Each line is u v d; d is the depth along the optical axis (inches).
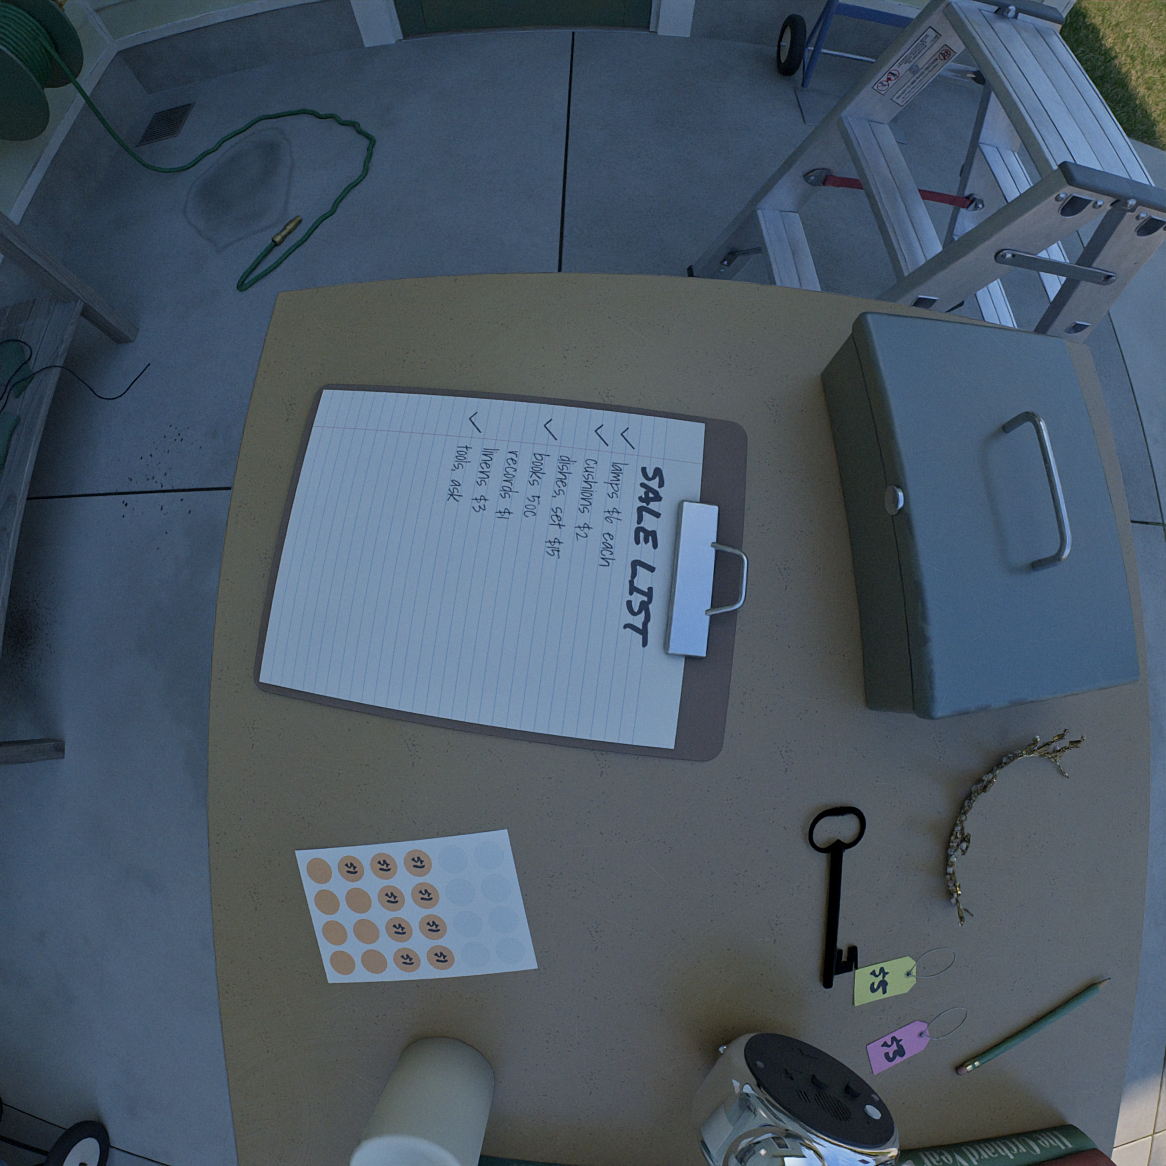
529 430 14.86
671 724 13.49
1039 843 12.80
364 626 13.98
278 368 15.55
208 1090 35.56
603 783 13.43
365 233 50.47
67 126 46.62
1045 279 25.80
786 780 13.37
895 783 13.28
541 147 52.45
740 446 14.79
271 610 14.05
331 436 14.90
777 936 12.62
